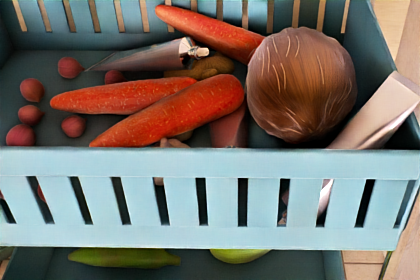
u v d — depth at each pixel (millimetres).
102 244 401
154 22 592
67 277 723
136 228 386
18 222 383
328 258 697
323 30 595
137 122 426
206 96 453
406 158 328
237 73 581
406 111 352
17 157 334
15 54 613
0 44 587
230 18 587
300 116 433
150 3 575
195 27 557
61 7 580
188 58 518
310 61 426
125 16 587
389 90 383
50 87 562
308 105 426
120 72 554
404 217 372
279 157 330
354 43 543
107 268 734
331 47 440
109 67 556
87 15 587
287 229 384
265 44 453
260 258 746
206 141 493
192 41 527
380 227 380
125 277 722
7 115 524
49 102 541
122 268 734
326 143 490
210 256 749
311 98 425
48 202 367
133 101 500
